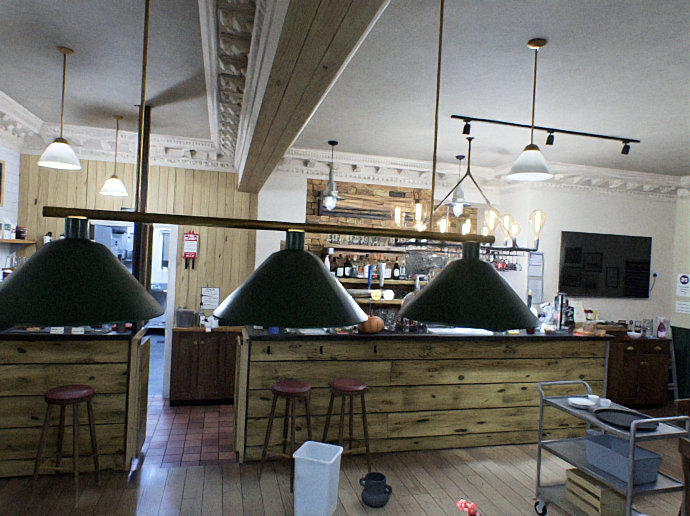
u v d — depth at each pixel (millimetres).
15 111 4364
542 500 3320
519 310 1058
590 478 3299
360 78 3306
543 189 6005
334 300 967
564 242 6053
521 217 6103
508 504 3518
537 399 4732
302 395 3636
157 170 5548
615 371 5703
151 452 4108
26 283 828
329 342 4166
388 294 4530
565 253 6059
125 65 3277
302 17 1433
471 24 2478
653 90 3265
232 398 5487
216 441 4410
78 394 3258
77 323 799
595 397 3394
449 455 4350
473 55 2849
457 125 4339
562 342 4795
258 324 893
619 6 2240
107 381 3708
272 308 912
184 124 4771
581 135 4392
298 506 3193
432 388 4432
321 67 1809
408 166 5973
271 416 3697
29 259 882
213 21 2346
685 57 2739
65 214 929
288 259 997
